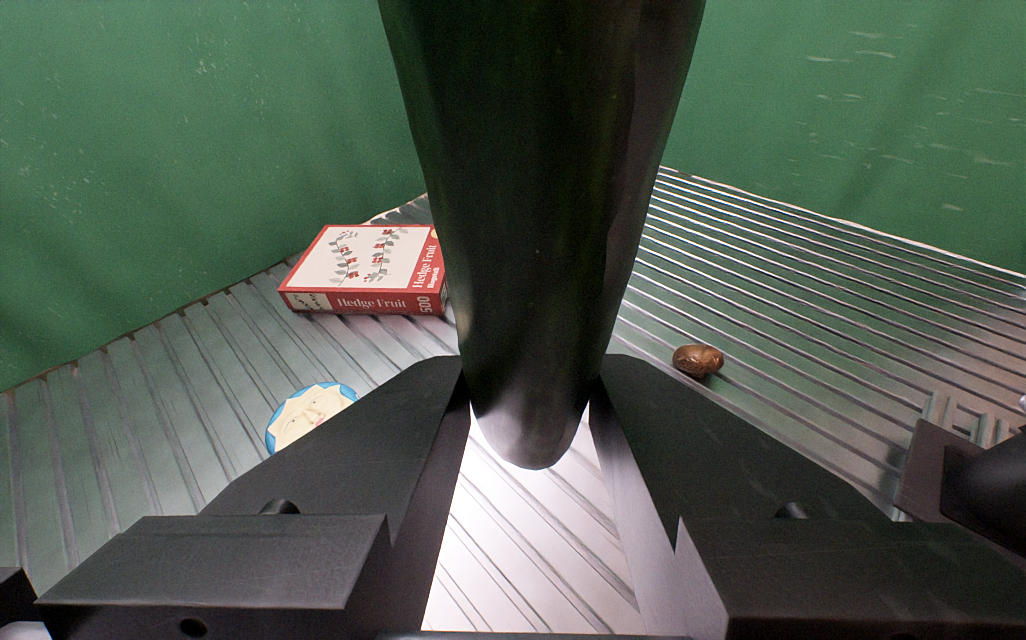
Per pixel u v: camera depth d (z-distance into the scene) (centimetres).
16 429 52.5
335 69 66.4
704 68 79.1
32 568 39.4
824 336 56.0
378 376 54.5
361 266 64.1
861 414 47.2
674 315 60.3
